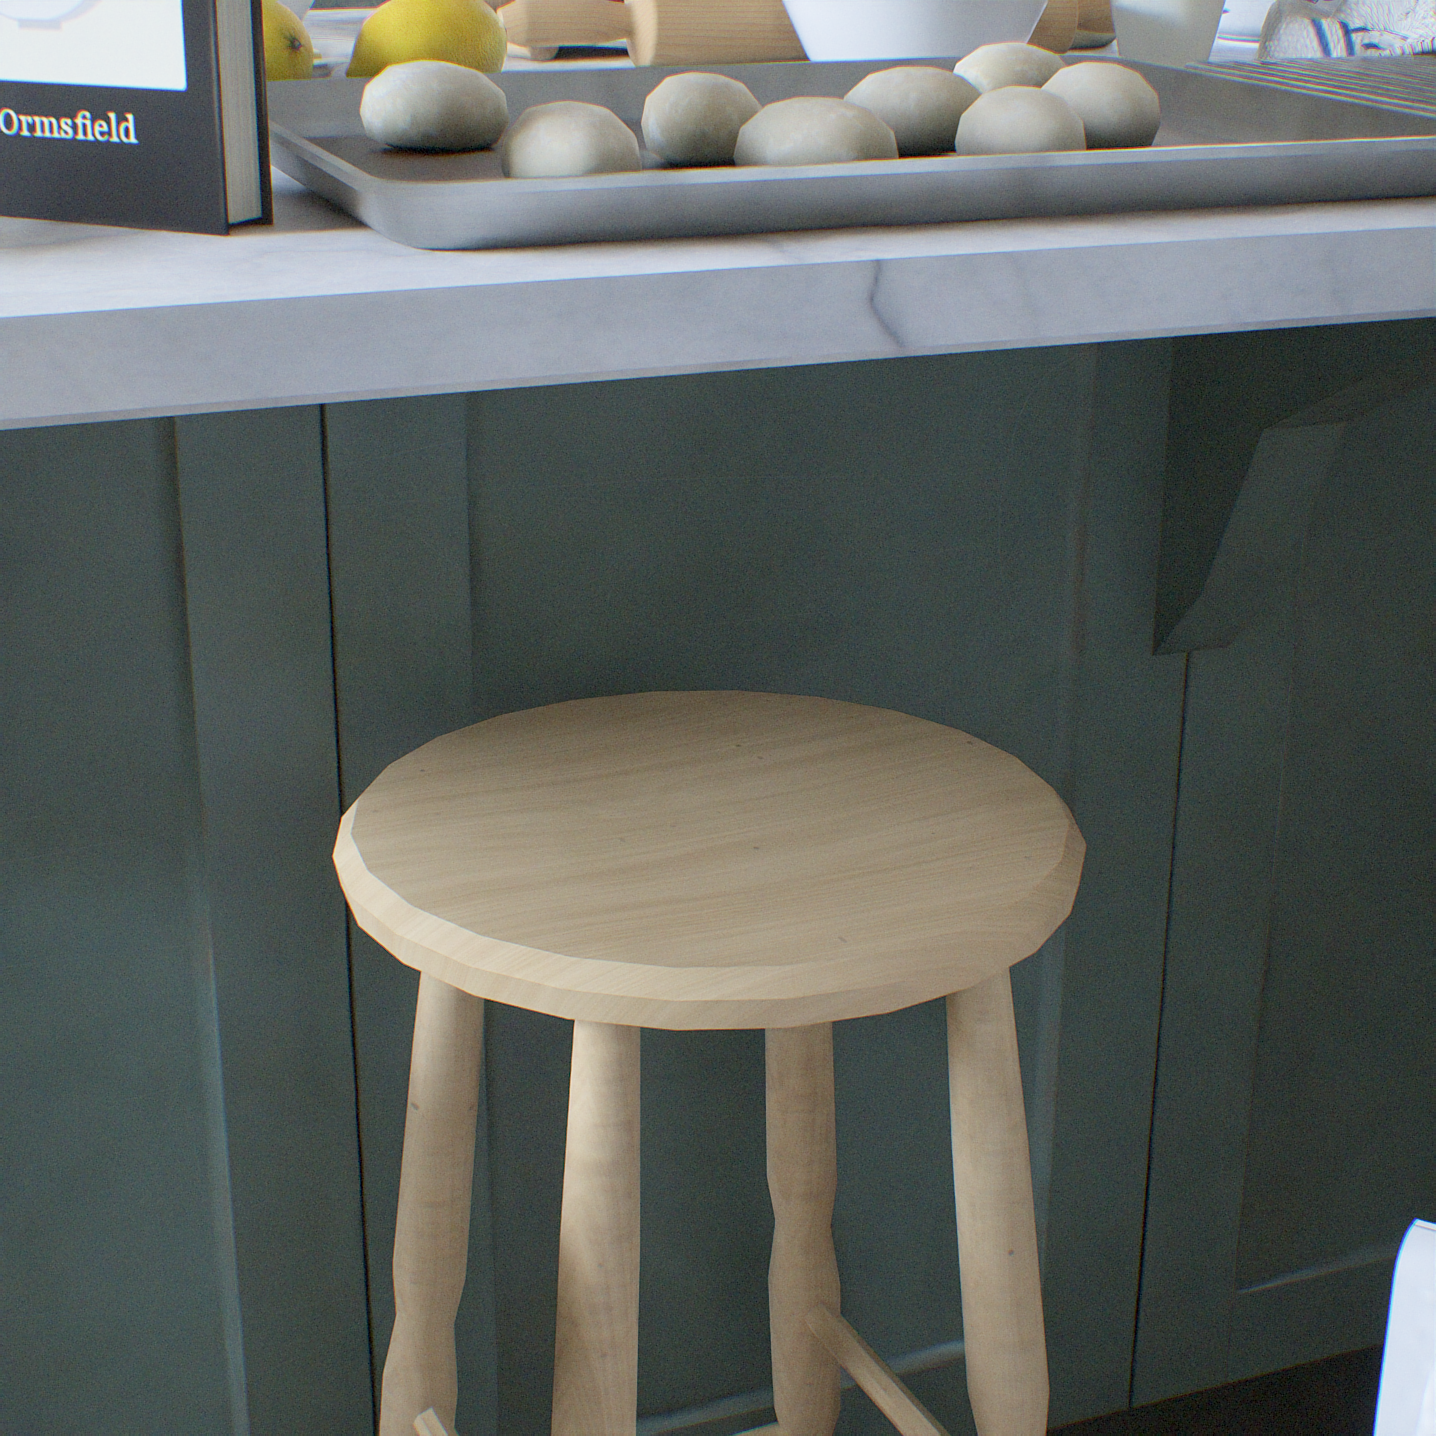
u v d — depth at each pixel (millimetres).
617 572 1248
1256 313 874
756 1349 1444
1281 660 1409
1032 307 840
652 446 1232
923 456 1290
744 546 1269
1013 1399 1120
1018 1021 1436
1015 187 876
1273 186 917
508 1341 1377
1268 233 869
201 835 1203
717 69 1160
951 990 978
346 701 1207
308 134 1088
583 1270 1010
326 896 1237
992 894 1009
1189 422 1308
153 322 732
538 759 1152
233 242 834
